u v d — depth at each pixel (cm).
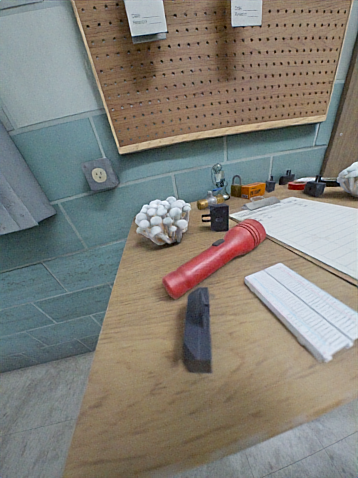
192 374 9.2
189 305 10.5
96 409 8.3
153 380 9.3
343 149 49.5
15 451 53.5
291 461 41.9
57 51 26.8
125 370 10.1
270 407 7.1
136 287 18.0
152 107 33.4
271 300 12.0
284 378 8.0
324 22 30.1
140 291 17.2
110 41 26.3
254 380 8.3
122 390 9.0
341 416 47.4
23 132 32.4
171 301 15.1
